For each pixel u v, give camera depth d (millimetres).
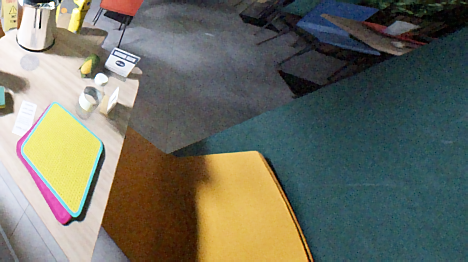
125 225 520
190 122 1226
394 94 316
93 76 691
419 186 253
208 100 1399
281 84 1616
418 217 242
